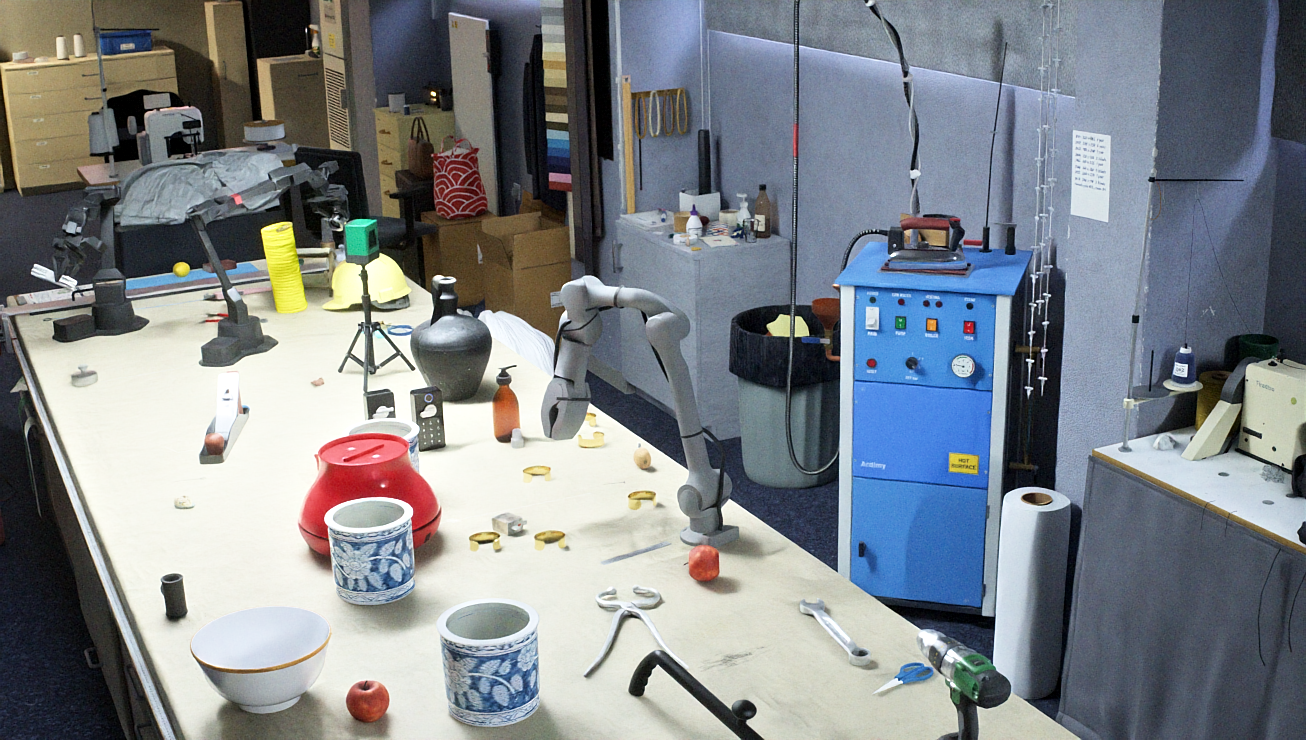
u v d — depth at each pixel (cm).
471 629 274.6
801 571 318.8
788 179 611.2
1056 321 482.3
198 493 366.8
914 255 452.4
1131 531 378.0
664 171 660.7
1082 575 395.7
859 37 540.7
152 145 804.2
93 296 531.2
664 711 268.6
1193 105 374.2
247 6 1193.0
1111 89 382.4
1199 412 393.4
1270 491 359.1
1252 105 382.8
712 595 309.9
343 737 262.8
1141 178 378.6
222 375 408.0
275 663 281.3
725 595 309.7
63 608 498.6
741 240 615.6
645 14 636.8
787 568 320.3
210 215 455.9
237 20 1190.3
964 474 455.8
